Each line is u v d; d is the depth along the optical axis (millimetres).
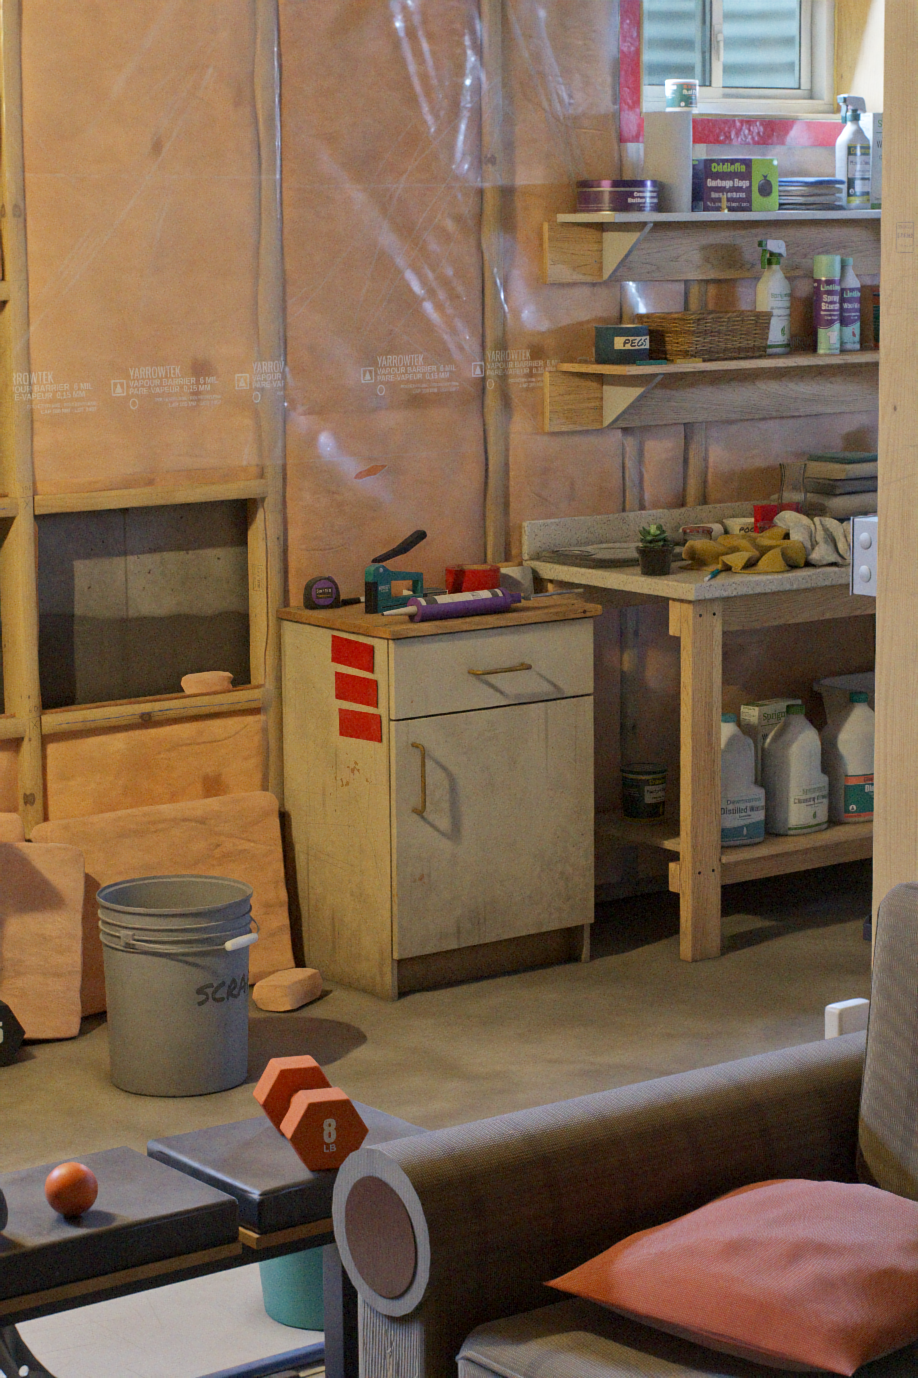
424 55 6676
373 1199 3471
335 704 6456
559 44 6899
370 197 6645
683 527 7004
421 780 6308
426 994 6457
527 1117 3573
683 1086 3700
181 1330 4537
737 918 7113
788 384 7410
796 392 7429
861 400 7564
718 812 6700
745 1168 3672
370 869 6414
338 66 6551
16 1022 5940
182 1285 4726
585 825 6637
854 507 7241
